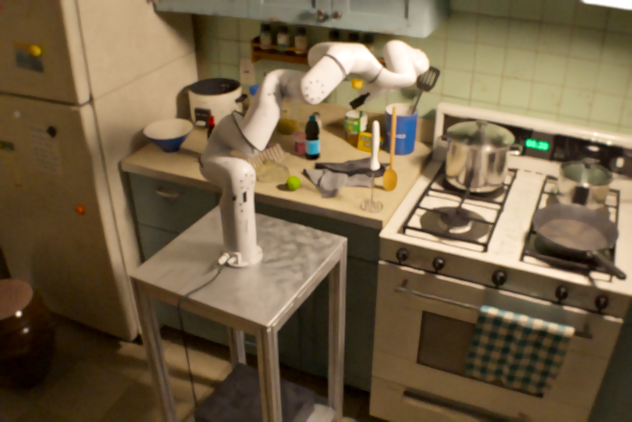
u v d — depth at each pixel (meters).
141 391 2.566
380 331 2.146
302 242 1.922
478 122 2.081
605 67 2.055
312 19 2.075
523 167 2.261
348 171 2.197
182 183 2.253
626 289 1.709
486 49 2.199
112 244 2.424
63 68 2.047
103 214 2.339
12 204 2.554
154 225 2.471
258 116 1.668
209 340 2.826
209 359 2.734
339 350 2.148
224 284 1.745
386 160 2.326
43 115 2.202
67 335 2.850
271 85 1.692
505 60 2.190
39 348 2.441
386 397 2.304
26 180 2.431
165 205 2.389
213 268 1.809
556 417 2.016
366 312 2.234
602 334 1.791
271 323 1.613
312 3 2.055
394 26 1.972
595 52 2.045
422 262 1.948
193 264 1.825
